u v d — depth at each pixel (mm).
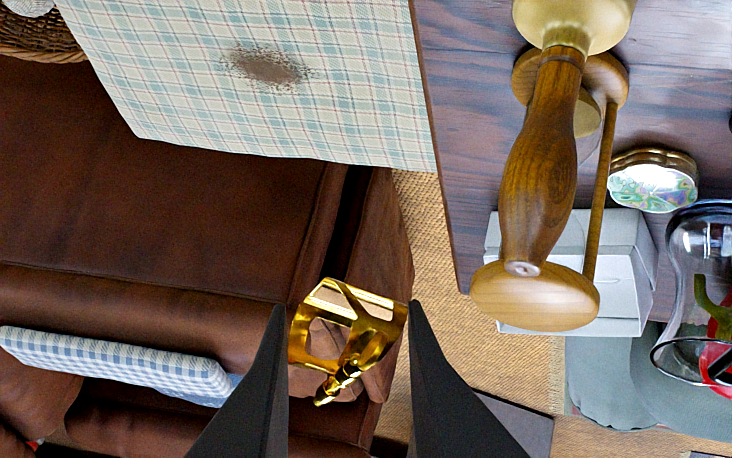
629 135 548
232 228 1795
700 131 532
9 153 1951
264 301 1723
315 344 2096
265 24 1241
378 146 1419
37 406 2299
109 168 1895
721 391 628
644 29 475
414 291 2812
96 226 1844
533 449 3337
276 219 1793
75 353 1741
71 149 1931
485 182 621
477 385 3325
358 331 275
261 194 1822
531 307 461
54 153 1933
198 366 1685
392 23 1188
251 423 249
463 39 510
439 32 509
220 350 1708
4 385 2166
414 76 1268
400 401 3629
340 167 1881
